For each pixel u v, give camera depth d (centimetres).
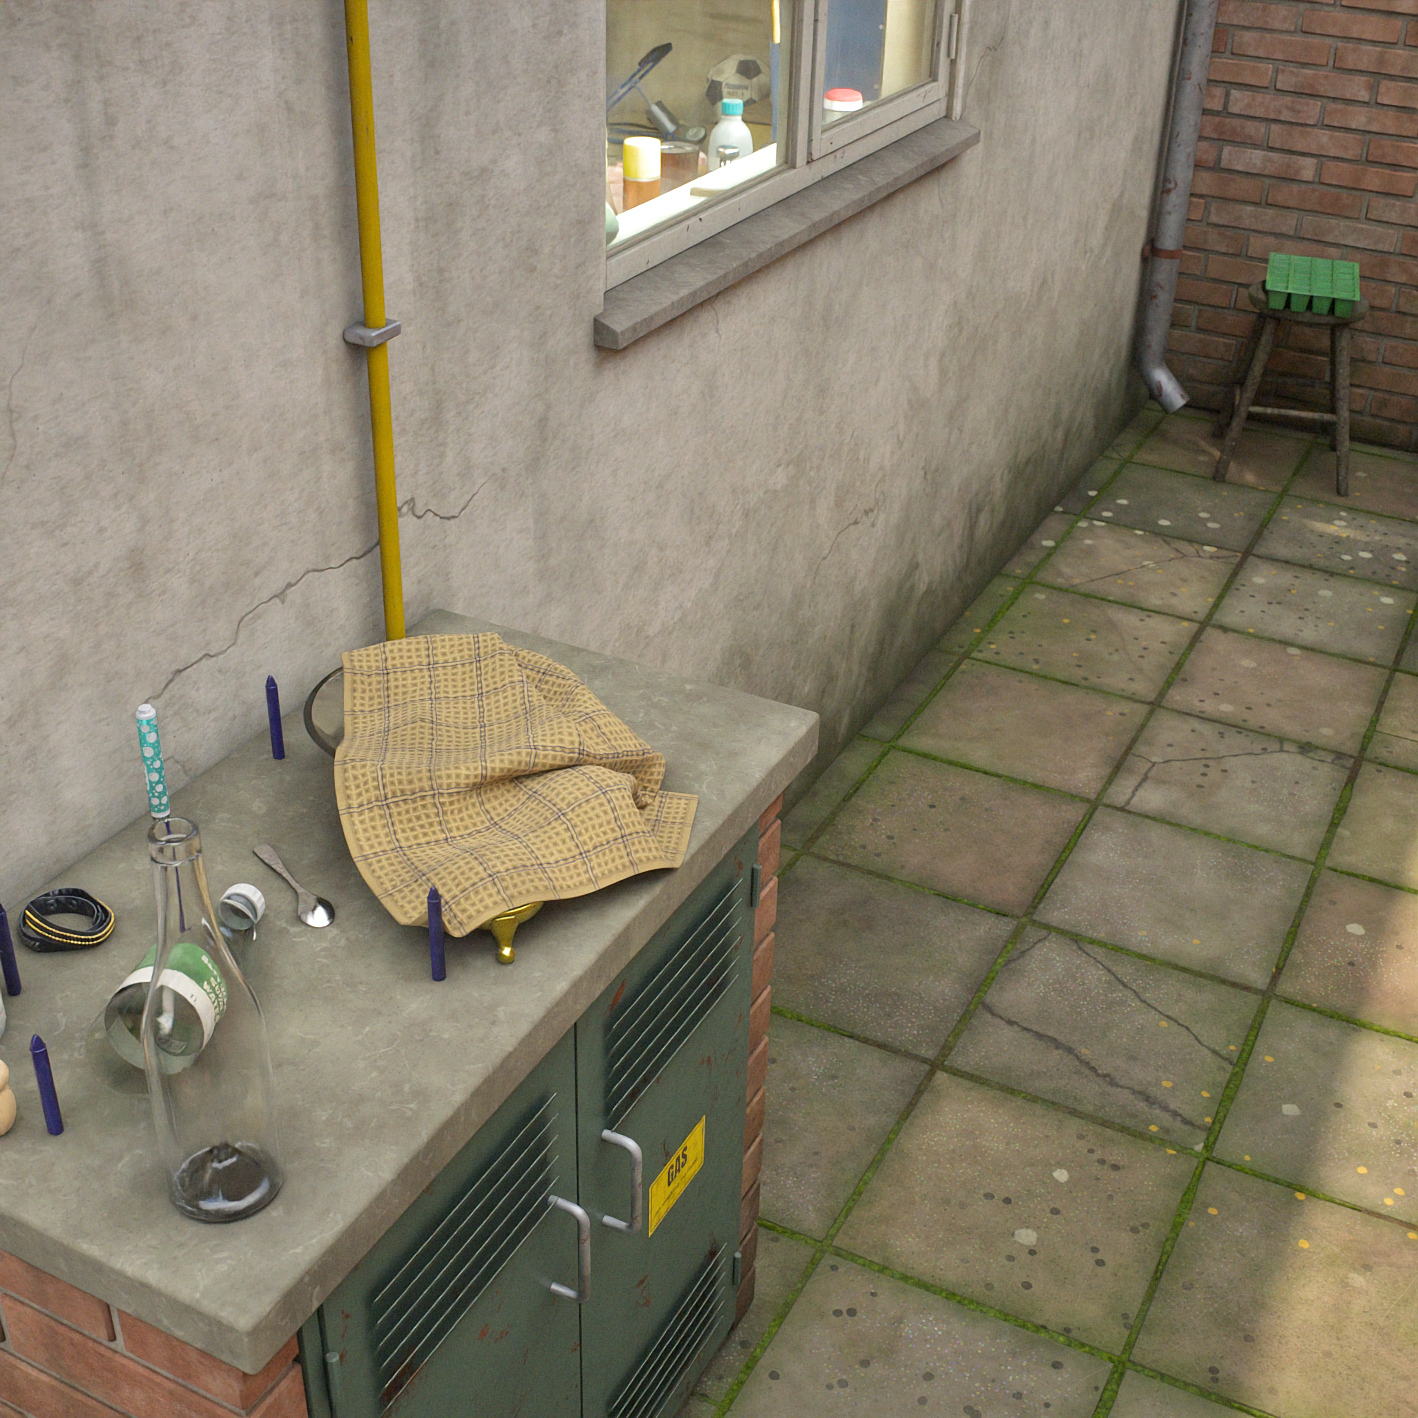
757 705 184.4
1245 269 477.4
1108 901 302.8
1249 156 464.1
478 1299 150.9
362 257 170.3
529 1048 142.0
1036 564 413.2
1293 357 482.0
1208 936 295.2
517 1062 140.7
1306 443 482.5
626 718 181.5
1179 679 369.1
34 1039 124.9
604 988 152.2
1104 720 354.0
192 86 147.2
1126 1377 218.8
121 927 150.2
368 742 161.0
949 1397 215.7
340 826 163.8
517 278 199.1
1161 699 362.1
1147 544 424.2
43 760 151.9
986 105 322.9
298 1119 131.4
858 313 292.8
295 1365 128.3
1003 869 310.1
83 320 143.2
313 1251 120.8
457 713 166.0
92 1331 128.1
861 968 285.9
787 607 297.7
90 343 144.6
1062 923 297.3
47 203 136.7
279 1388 126.7
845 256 281.8
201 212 152.1
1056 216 380.1
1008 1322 226.0
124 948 147.8
